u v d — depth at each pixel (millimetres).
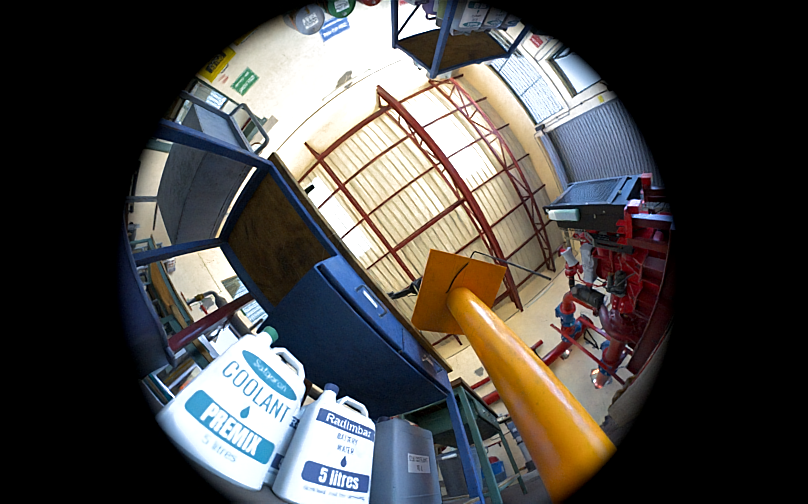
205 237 486
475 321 450
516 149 2991
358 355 500
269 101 1154
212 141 173
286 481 94
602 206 494
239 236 540
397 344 499
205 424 63
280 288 621
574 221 809
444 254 640
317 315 450
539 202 3354
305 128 2188
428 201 3571
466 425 739
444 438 817
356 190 3555
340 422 251
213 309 2032
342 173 3448
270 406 167
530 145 2679
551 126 1757
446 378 675
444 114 2904
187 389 72
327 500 93
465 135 3027
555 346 2182
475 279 675
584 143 1366
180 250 286
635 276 418
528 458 923
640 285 376
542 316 2942
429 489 200
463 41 354
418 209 3660
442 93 2587
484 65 1673
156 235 866
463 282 679
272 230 539
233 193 479
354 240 3883
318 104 1827
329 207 3668
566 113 1224
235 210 459
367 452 225
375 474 223
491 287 688
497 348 322
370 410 635
